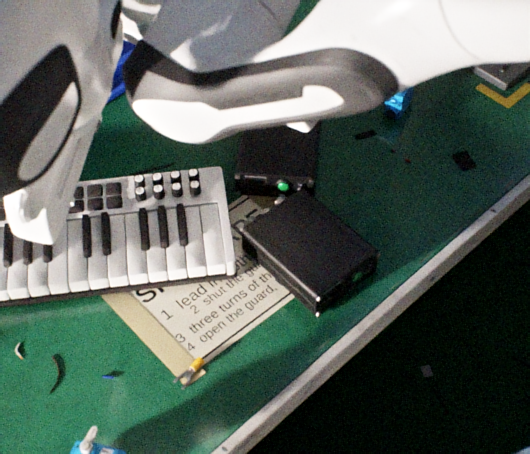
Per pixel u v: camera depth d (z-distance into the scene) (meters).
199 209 1.019
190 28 0.709
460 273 1.957
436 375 1.810
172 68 0.696
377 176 1.072
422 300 1.917
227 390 0.906
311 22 0.604
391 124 1.122
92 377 0.918
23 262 0.969
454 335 1.865
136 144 1.110
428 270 0.989
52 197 0.728
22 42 0.563
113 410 0.896
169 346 0.937
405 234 1.020
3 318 0.962
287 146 1.052
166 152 1.101
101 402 0.901
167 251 0.974
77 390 0.910
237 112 0.681
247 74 0.639
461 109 1.135
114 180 1.033
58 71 0.585
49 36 0.580
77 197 1.017
